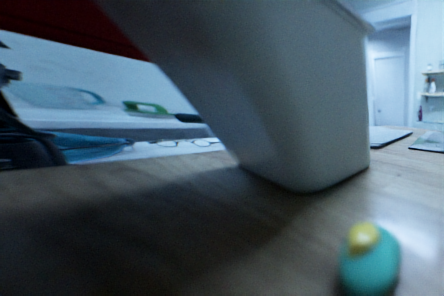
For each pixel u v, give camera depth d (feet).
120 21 0.500
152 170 0.680
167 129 2.993
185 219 0.433
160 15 0.383
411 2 7.176
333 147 0.536
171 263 0.333
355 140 0.624
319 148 0.491
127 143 1.618
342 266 0.248
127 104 3.194
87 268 0.343
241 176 0.642
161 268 0.327
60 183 0.598
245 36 0.331
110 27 0.800
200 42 0.358
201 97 0.517
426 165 0.834
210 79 0.424
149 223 0.428
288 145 0.434
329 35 0.445
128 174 0.650
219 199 0.504
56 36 0.749
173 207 0.477
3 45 1.959
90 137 1.598
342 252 0.264
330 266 0.305
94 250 0.374
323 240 0.358
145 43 0.502
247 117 0.426
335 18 0.452
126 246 0.375
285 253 0.332
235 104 0.424
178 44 0.411
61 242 0.398
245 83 0.362
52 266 0.354
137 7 0.413
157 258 0.345
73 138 1.573
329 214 0.437
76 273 0.337
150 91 4.253
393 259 0.268
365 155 0.706
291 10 0.370
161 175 0.644
